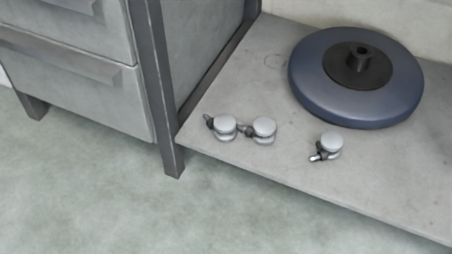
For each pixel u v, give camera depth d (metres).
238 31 1.263
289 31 1.236
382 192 0.905
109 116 0.993
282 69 1.137
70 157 1.162
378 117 0.962
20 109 1.270
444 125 1.020
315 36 1.128
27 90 1.082
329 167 0.945
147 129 0.961
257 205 1.074
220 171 1.137
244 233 1.027
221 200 1.083
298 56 1.079
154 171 1.136
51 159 1.158
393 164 0.950
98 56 0.841
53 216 1.051
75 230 1.028
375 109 0.970
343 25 1.245
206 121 1.025
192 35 1.009
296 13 1.285
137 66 0.828
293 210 1.066
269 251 0.999
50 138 1.203
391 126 1.018
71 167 1.142
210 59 1.165
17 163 1.149
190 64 1.054
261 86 1.098
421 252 0.996
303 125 1.019
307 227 1.037
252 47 1.192
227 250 1.000
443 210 0.878
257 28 1.244
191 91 1.117
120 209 1.065
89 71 0.827
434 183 0.919
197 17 1.002
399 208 0.881
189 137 0.995
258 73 1.127
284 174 0.933
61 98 1.032
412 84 1.020
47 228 1.030
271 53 1.176
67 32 0.825
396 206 0.884
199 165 1.148
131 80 0.849
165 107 0.904
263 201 1.081
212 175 1.129
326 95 0.996
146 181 1.116
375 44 1.110
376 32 1.141
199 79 1.140
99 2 0.723
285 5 1.281
